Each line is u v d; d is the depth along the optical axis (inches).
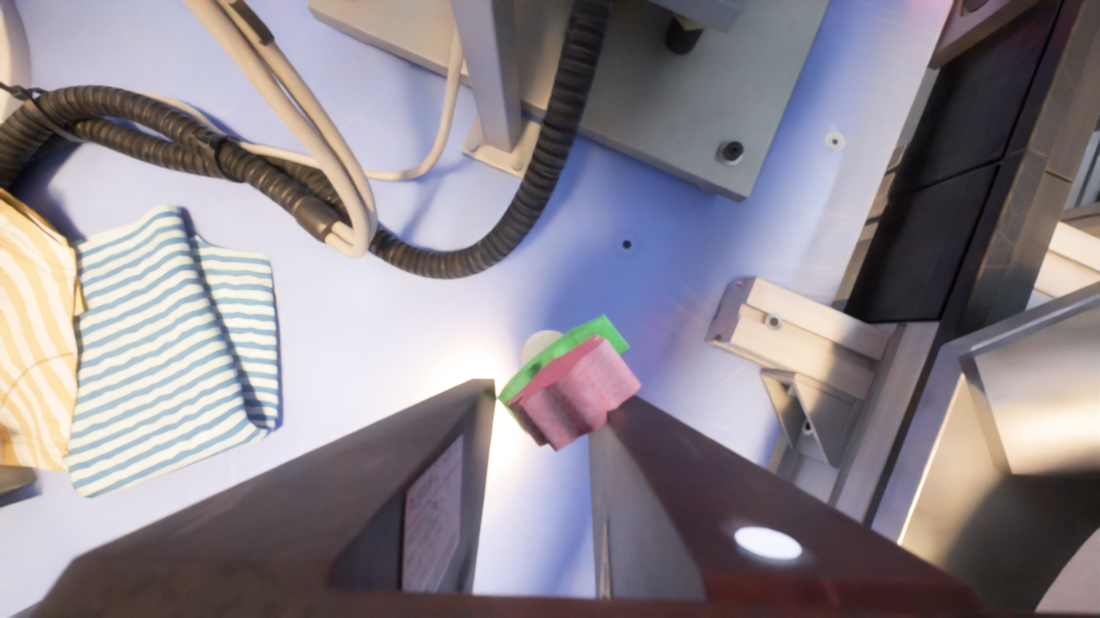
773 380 12.64
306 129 7.28
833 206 13.10
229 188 12.74
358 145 12.87
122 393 11.78
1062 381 6.37
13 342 11.60
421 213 12.83
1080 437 6.35
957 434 7.12
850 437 11.05
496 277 12.81
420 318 12.71
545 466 12.62
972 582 7.03
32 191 12.62
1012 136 10.16
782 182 13.10
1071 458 6.44
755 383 12.84
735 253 12.98
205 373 11.53
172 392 11.72
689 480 2.01
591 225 12.93
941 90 13.22
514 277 12.82
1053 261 11.19
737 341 11.06
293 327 12.63
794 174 13.11
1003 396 6.77
